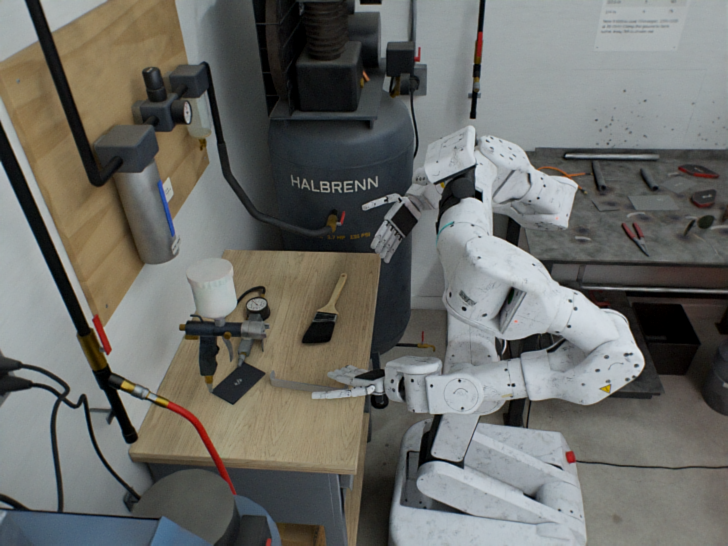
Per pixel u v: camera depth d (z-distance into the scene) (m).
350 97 1.735
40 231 0.887
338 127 1.858
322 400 1.446
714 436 2.400
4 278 0.930
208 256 1.826
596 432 2.433
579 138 2.437
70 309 0.979
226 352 1.586
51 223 1.044
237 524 1.007
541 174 1.456
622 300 2.702
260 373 1.513
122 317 1.306
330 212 1.982
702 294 2.745
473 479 1.686
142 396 1.103
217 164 1.881
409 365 1.171
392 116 1.931
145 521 0.560
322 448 1.336
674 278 2.825
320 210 1.985
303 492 1.433
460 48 2.259
